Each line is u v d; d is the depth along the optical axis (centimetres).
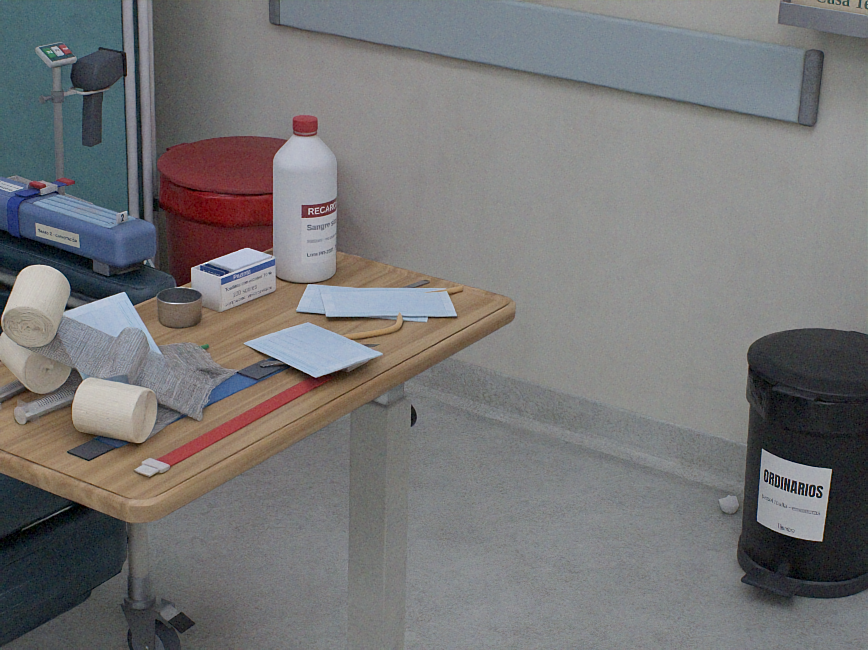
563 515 357.4
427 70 383.8
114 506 188.5
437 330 235.3
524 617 321.2
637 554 343.7
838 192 338.9
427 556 340.5
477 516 355.9
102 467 195.9
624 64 353.5
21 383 213.4
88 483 191.3
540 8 360.6
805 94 333.8
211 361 223.6
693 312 364.5
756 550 334.4
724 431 368.8
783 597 330.5
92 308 218.9
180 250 380.3
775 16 335.4
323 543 343.9
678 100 349.6
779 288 351.9
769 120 342.4
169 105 429.3
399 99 390.3
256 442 201.9
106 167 397.2
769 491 327.4
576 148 368.6
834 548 326.6
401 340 231.8
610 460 380.9
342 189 406.9
